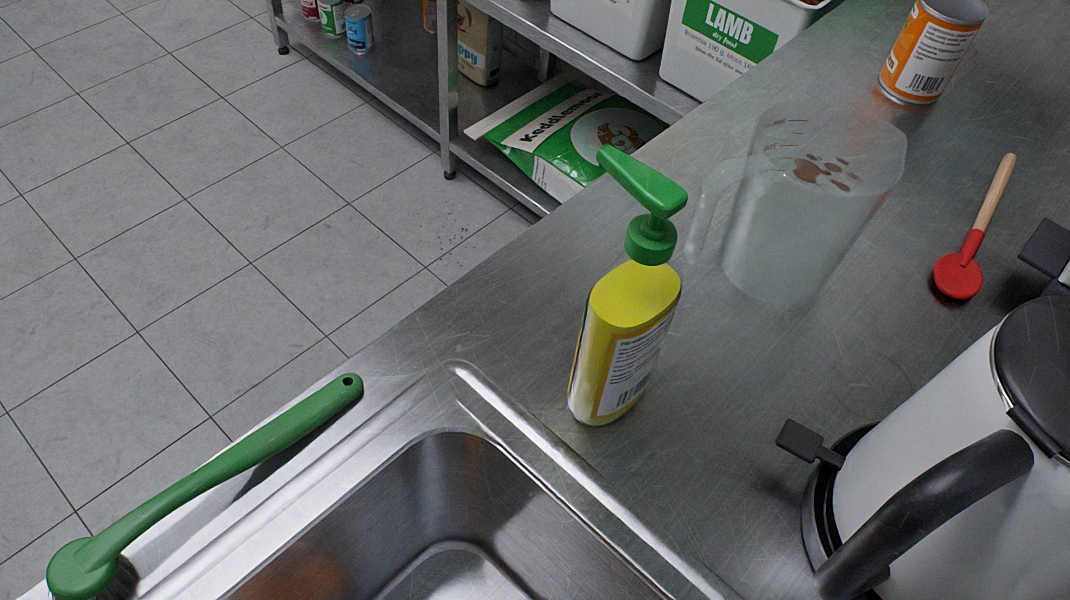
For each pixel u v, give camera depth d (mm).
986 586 427
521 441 577
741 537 543
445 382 605
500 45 2010
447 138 1936
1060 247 698
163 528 520
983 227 740
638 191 433
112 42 2348
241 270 1821
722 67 1248
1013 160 807
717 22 1203
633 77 1361
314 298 1783
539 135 1802
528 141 1799
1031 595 422
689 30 1252
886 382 635
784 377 631
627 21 1342
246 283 1798
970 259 715
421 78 2099
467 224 1961
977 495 354
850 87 893
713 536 543
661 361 634
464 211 1988
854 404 619
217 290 1780
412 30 2239
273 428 550
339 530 562
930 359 652
